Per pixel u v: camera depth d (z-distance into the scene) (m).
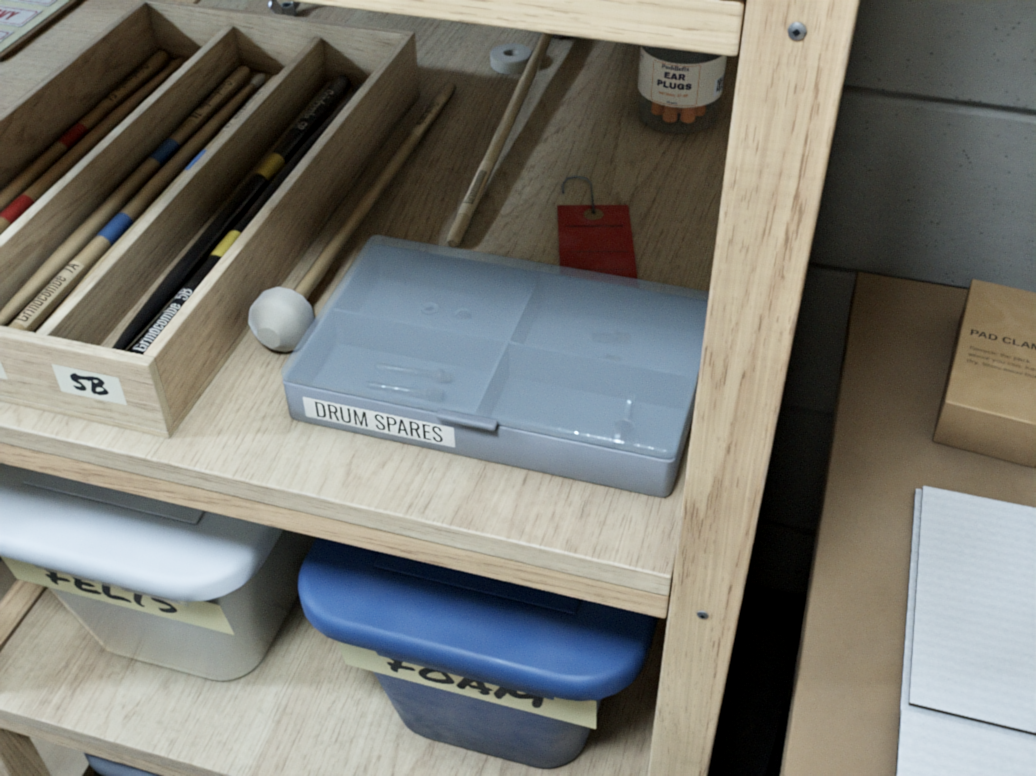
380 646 0.815
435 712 0.929
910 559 0.749
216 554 0.861
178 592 0.850
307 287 0.785
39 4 1.175
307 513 0.691
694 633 0.656
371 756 0.973
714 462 0.564
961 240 1.159
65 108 0.949
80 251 0.839
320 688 1.021
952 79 1.056
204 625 0.930
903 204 1.152
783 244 0.472
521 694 0.854
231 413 0.728
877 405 0.856
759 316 0.499
